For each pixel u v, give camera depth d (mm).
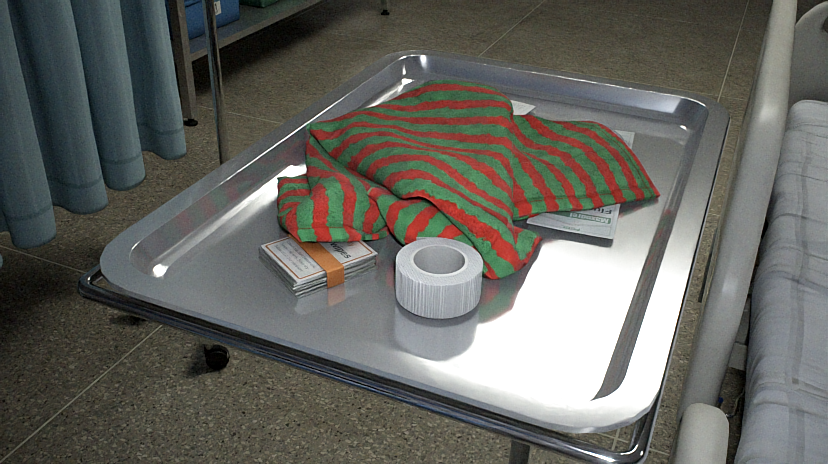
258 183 601
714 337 897
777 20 1266
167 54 2003
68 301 2065
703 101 722
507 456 1646
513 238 494
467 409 391
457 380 394
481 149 559
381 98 762
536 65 3751
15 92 1583
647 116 741
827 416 794
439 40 4042
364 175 580
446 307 461
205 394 1780
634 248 542
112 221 2418
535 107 754
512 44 4017
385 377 411
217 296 449
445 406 393
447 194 497
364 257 502
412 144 564
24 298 2071
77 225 2393
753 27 4389
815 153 1332
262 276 503
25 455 1614
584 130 642
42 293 2092
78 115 1749
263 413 1734
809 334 906
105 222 2412
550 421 371
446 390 388
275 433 1684
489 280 505
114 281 459
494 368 433
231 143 2920
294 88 3413
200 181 567
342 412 1743
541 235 554
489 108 592
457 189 512
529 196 557
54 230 1768
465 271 465
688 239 515
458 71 806
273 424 1707
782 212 1155
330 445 1659
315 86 3440
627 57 3887
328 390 1802
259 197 591
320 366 417
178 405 1748
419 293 458
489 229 487
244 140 2945
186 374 1836
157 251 511
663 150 679
